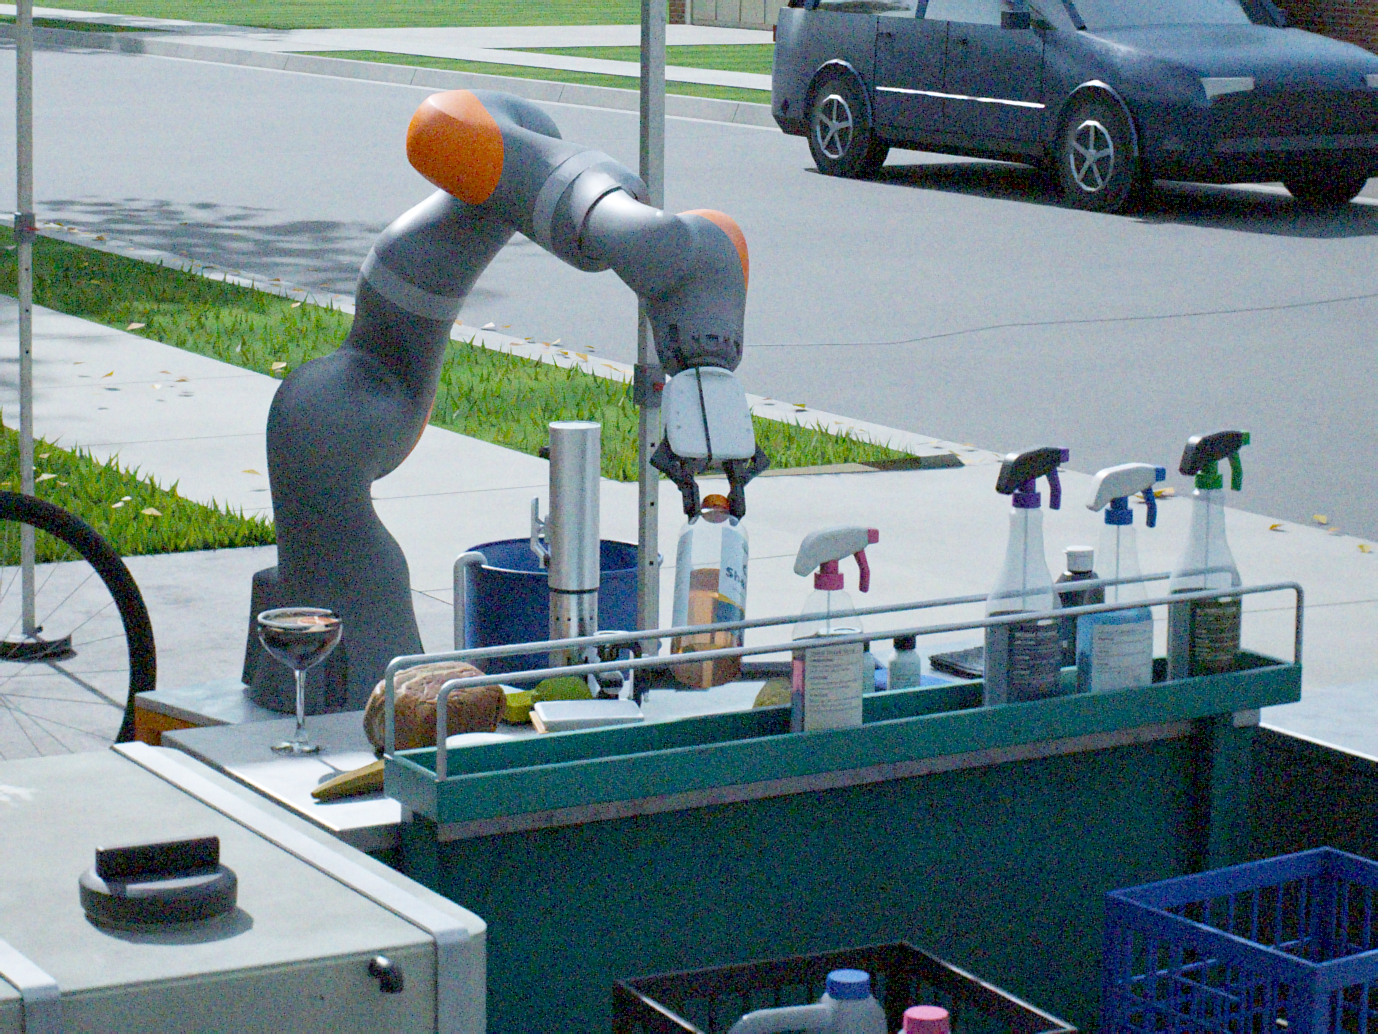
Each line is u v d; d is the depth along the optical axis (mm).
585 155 4258
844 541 3796
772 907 3882
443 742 3513
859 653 3804
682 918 3825
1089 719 3910
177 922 3043
